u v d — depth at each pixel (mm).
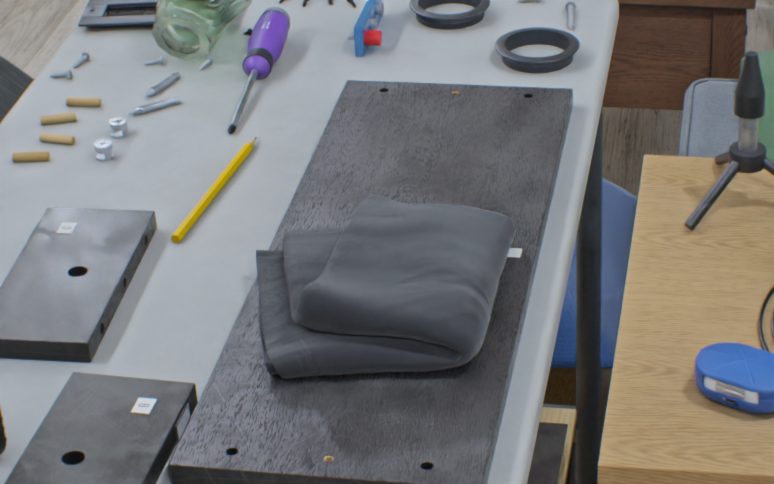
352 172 1473
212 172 1518
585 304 1915
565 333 2170
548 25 1735
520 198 1426
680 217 1403
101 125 1601
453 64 1671
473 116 1547
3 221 1466
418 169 1473
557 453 1873
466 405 1200
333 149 1508
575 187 1472
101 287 1343
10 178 1527
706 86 2345
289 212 1424
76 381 1242
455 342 1217
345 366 1225
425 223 1322
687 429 1176
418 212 1340
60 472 1157
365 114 1559
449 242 1303
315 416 1197
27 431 1223
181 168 1527
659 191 1438
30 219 1466
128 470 1156
